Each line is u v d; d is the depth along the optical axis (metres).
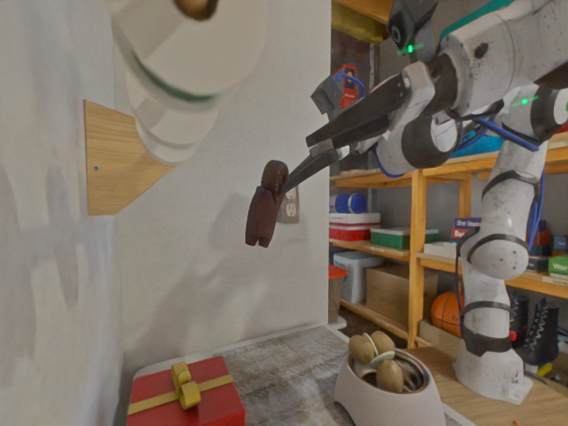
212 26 0.116
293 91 0.792
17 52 0.170
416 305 1.590
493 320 0.743
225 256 0.718
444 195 1.986
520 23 0.289
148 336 0.639
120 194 0.348
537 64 0.285
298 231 0.823
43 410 0.194
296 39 0.788
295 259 0.823
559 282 1.004
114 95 0.584
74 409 0.263
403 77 0.310
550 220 1.454
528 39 0.286
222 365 0.421
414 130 0.502
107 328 0.440
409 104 0.315
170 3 0.108
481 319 0.759
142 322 0.631
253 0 0.124
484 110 0.544
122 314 0.611
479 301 0.762
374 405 0.416
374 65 2.492
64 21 0.263
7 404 0.149
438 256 1.450
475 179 1.791
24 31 0.180
